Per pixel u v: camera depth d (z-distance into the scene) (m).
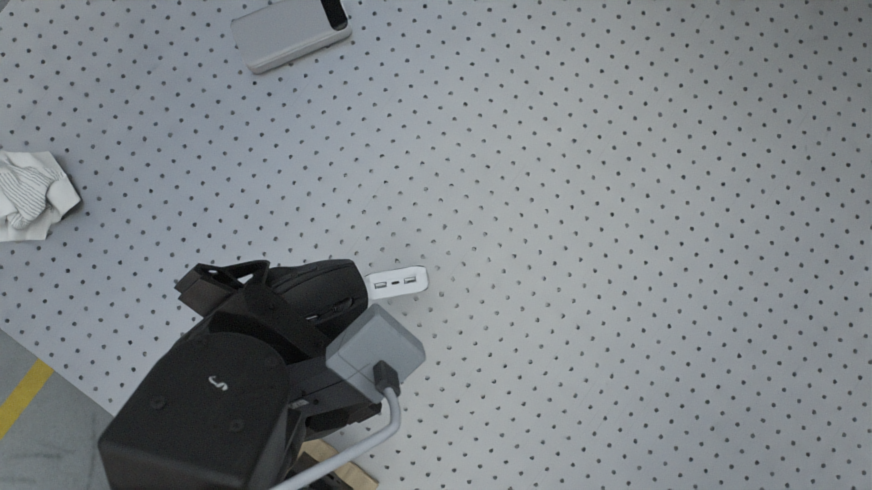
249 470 0.208
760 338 0.725
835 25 0.749
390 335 0.254
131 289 0.716
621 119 0.735
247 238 0.721
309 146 0.727
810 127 0.738
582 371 0.720
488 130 0.732
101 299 0.715
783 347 0.725
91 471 1.569
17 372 1.578
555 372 0.719
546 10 0.740
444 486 0.715
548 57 0.737
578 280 0.725
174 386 0.227
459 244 0.725
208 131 0.726
